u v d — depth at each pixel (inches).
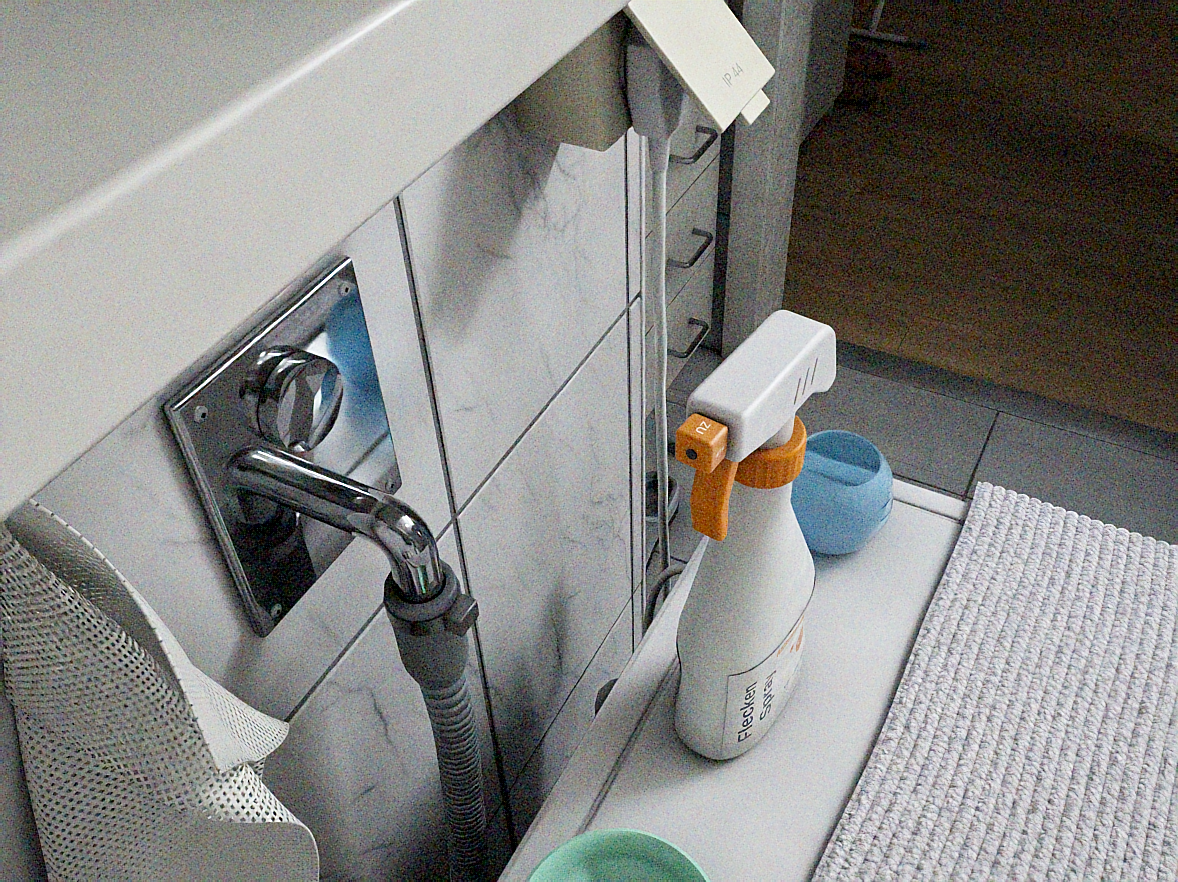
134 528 14.73
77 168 3.13
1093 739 21.01
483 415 22.76
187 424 14.67
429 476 21.50
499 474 24.34
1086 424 75.32
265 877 16.71
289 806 20.62
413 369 19.75
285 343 15.97
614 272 26.61
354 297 17.11
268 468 16.51
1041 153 101.62
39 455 3.11
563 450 27.20
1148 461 72.81
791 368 15.69
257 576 17.10
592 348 26.99
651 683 22.55
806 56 69.76
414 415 20.28
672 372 75.60
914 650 22.65
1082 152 101.47
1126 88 109.95
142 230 3.19
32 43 3.75
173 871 16.35
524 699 30.16
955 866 19.37
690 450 14.89
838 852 19.57
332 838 22.57
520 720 30.39
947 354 81.44
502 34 4.56
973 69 114.23
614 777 21.11
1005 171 99.61
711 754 20.99
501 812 31.33
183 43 3.71
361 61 3.82
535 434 25.40
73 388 3.15
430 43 4.14
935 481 72.17
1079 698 21.66
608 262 26.10
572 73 19.04
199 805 13.42
